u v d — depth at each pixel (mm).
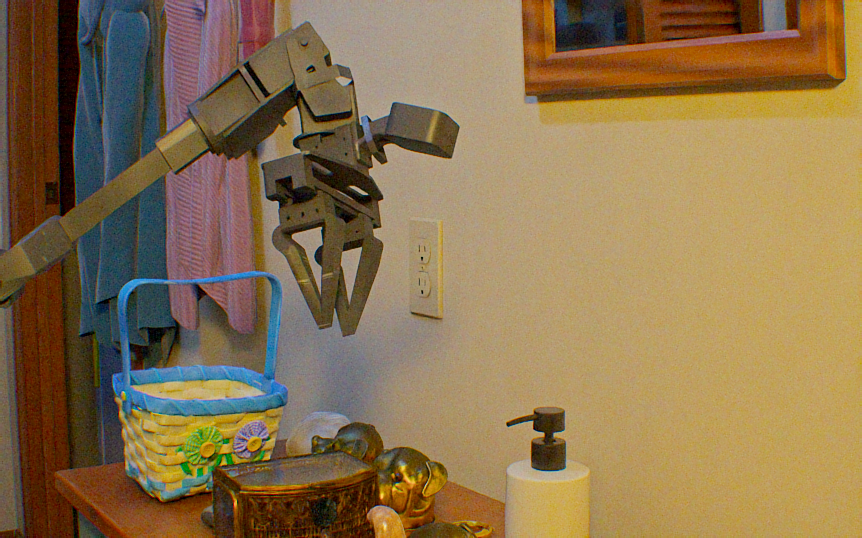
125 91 1998
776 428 958
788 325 943
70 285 4246
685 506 1055
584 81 1116
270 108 905
